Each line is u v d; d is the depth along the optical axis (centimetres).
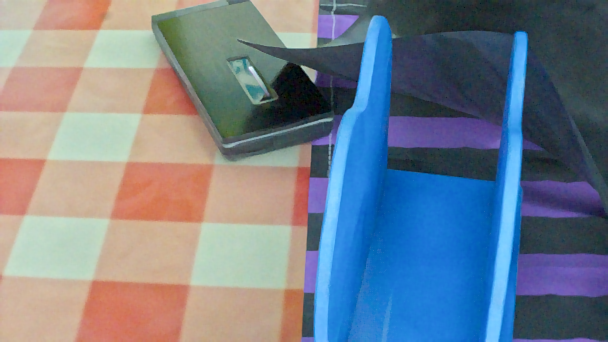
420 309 36.7
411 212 40.7
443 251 39.0
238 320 37.3
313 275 38.9
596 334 36.4
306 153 44.8
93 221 41.4
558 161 44.2
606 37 43.1
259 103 45.2
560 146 41.0
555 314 37.2
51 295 38.2
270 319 37.3
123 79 49.2
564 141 40.2
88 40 52.1
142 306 37.8
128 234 40.8
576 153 39.5
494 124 46.2
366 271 38.2
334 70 44.2
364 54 33.5
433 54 40.3
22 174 43.7
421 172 43.6
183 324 37.1
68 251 40.0
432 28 48.6
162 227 41.1
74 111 47.3
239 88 46.1
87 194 42.7
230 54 48.3
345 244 31.3
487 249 39.0
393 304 36.9
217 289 38.5
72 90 48.6
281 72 47.0
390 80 39.6
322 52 41.9
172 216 41.6
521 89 32.5
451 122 46.3
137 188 43.0
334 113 46.8
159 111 47.2
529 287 38.3
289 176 43.6
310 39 51.9
